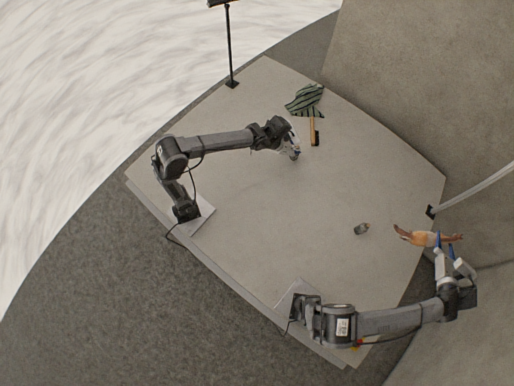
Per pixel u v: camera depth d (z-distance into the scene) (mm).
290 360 1358
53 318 1393
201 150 547
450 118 773
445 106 757
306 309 528
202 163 991
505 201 696
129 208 1816
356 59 957
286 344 1409
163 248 1689
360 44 875
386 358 1300
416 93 841
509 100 439
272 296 779
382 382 1211
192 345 1405
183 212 760
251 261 830
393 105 993
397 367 1222
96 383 1196
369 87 1027
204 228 880
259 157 1000
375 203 913
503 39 305
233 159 997
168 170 507
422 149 1028
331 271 809
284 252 842
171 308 1512
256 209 909
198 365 1343
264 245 853
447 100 729
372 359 1312
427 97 807
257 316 1496
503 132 548
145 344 1390
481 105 589
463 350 746
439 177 963
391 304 743
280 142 753
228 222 889
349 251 837
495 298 756
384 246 839
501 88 448
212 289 1574
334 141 1036
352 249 839
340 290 779
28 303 1410
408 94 880
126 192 1873
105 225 1754
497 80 446
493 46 369
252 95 1148
